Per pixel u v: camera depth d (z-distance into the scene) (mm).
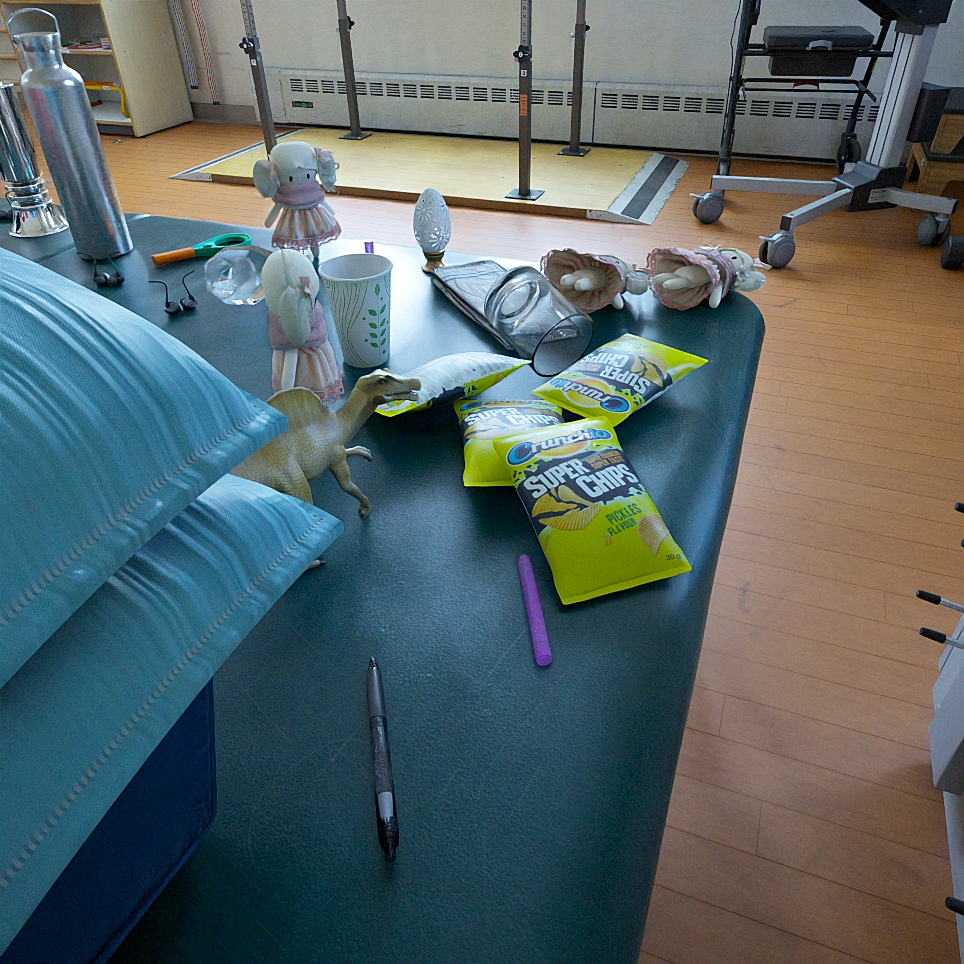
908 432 1640
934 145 2732
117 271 1069
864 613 1218
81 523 247
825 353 1942
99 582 248
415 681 499
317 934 376
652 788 452
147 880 361
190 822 390
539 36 3536
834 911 855
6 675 216
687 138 3478
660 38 3363
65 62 4335
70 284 286
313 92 4011
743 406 814
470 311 950
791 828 934
